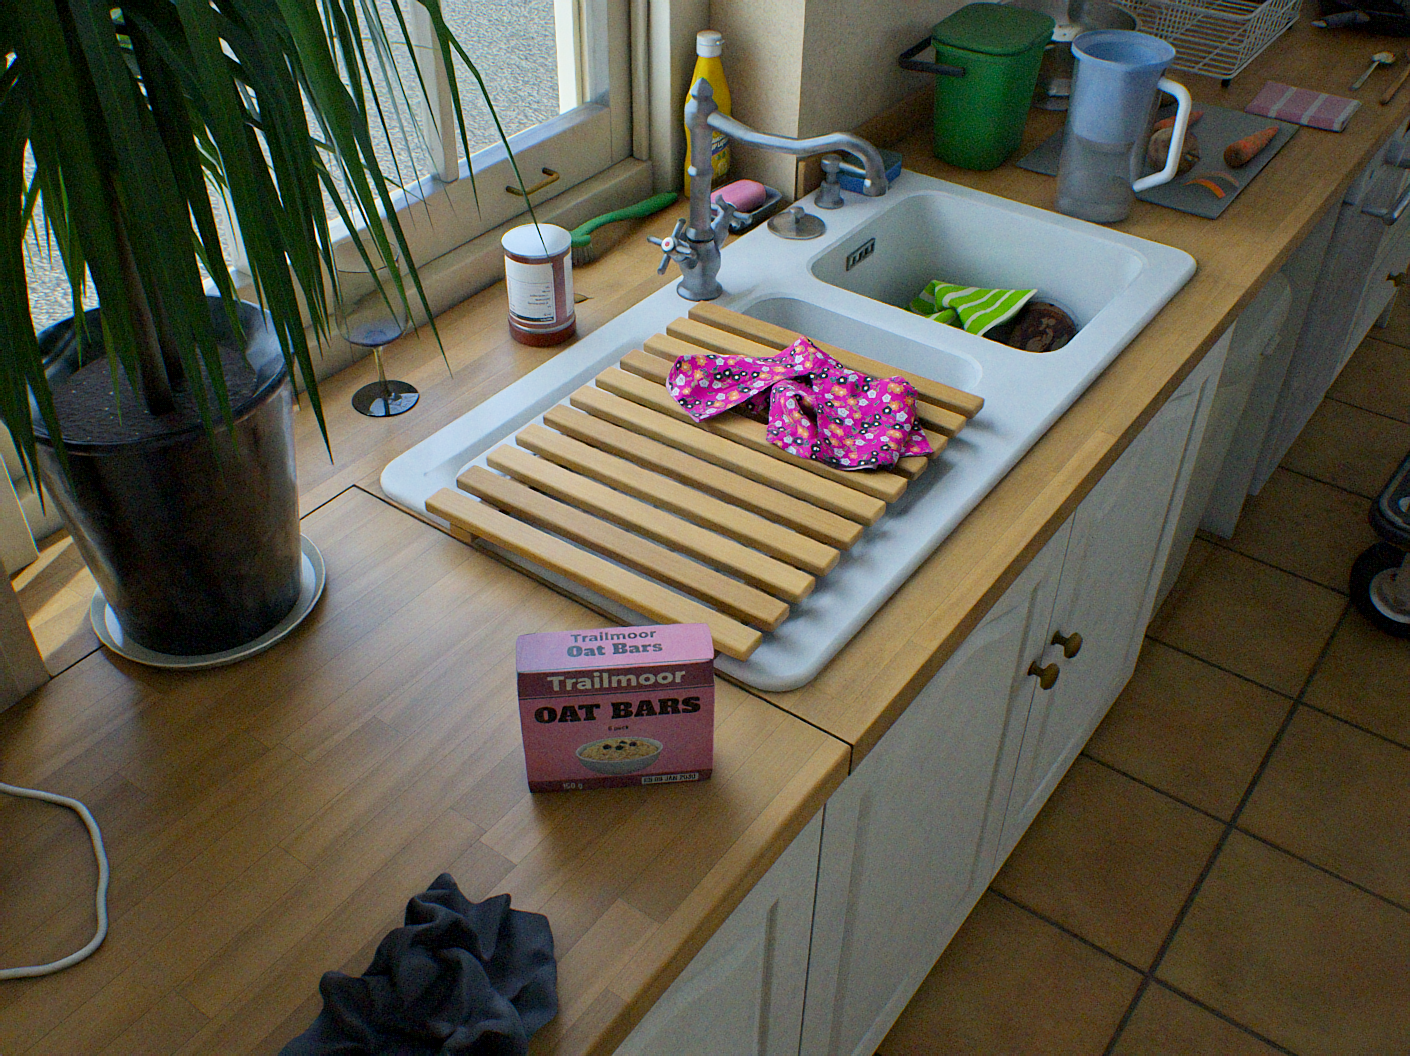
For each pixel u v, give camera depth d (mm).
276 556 1184
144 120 842
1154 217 1903
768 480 1359
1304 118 2158
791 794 1090
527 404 1501
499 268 1745
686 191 1925
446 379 1561
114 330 878
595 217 1869
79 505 1076
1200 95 2258
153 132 842
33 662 1165
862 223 1857
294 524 1205
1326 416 3132
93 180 778
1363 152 2083
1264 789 2266
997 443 1451
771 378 1446
